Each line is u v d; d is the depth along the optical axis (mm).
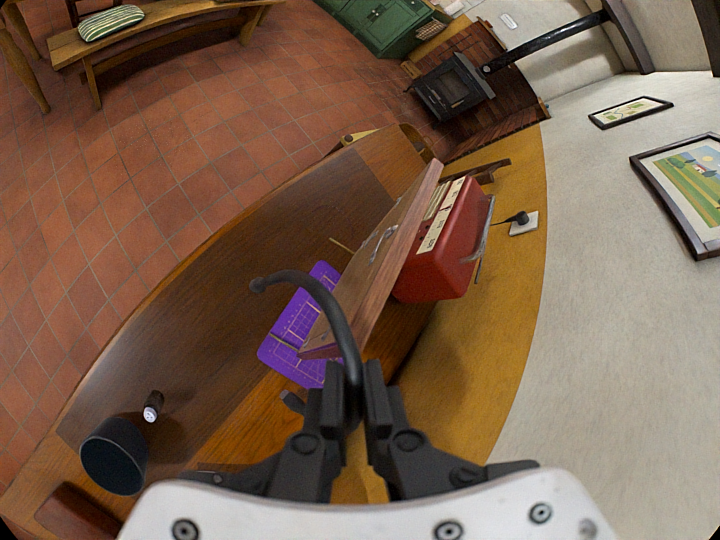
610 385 163
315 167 422
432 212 432
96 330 582
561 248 414
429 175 213
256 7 887
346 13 1736
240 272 322
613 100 674
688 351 81
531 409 232
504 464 50
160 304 246
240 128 1148
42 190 387
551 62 1414
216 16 1036
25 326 279
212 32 1029
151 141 833
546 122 1190
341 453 70
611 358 186
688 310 103
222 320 295
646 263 209
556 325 304
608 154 468
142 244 796
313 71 1519
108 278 666
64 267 498
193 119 981
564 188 553
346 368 97
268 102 1269
